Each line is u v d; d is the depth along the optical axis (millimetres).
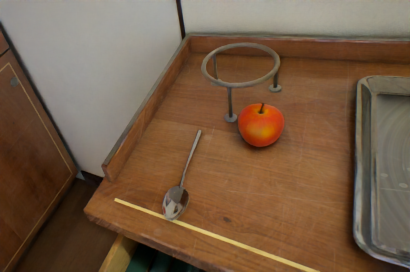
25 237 1395
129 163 588
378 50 565
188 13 730
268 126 486
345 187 443
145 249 615
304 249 404
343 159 472
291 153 504
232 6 668
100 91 1099
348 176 452
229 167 520
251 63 681
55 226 1579
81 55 1022
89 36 945
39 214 1444
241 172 507
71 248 1469
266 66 661
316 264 389
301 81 604
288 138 525
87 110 1222
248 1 644
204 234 455
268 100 595
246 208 463
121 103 1085
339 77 583
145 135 625
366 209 403
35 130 1343
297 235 418
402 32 548
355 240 376
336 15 582
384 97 520
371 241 384
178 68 716
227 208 472
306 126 531
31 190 1379
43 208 1460
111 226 524
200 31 746
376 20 555
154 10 771
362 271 370
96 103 1160
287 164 493
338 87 568
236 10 669
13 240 1340
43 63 1159
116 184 563
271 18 644
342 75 584
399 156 446
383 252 366
